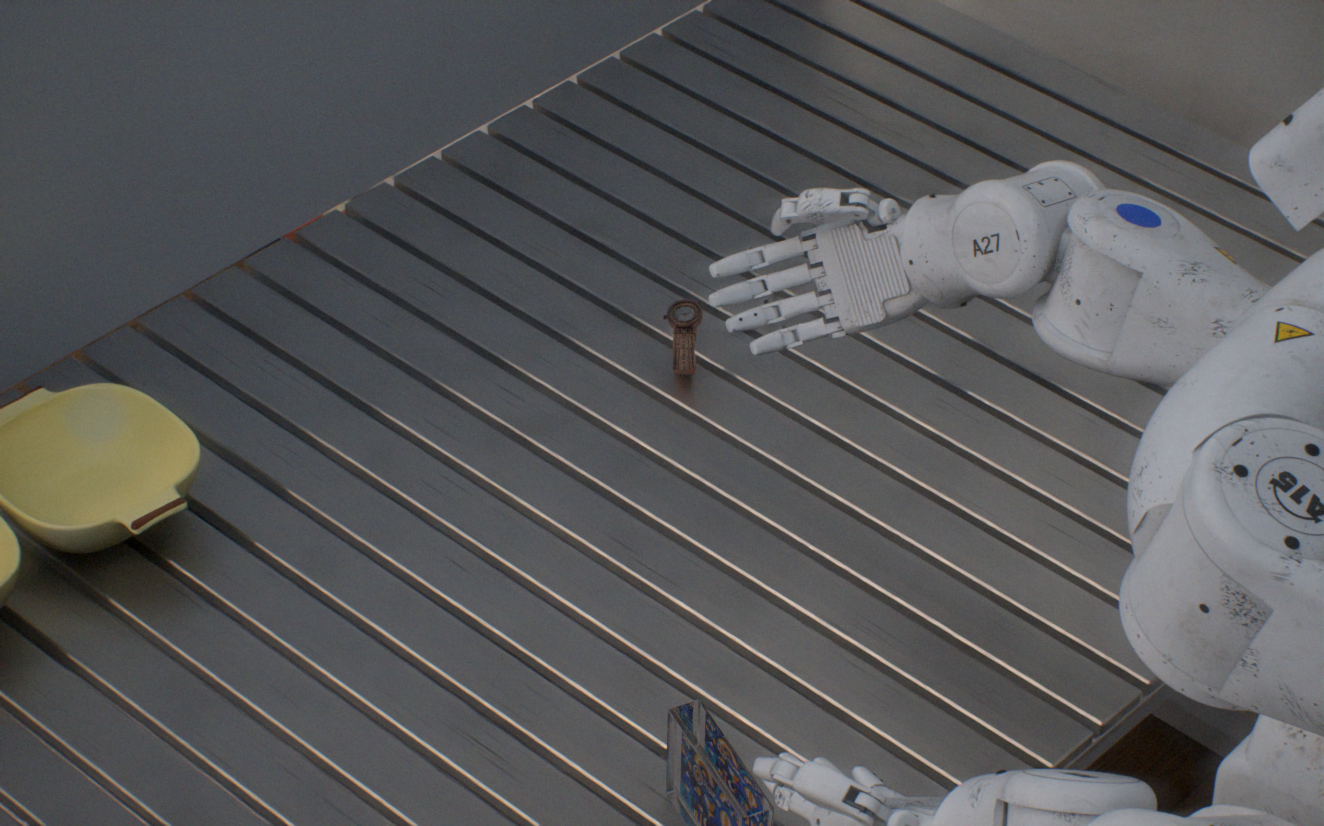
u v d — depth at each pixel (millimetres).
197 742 1908
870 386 2200
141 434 2104
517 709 1935
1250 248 2341
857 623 2003
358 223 2348
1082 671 1971
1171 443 1331
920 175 2411
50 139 2100
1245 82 2625
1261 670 1293
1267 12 2572
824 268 2080
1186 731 2789
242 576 2030
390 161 2388
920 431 2172
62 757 1913
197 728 1918
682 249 2328
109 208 2175
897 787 1888
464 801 1872
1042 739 1922
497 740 1914
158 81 2153
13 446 2081
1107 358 1911
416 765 1896
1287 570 1264
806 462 2131
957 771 1899
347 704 1937
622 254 2323
